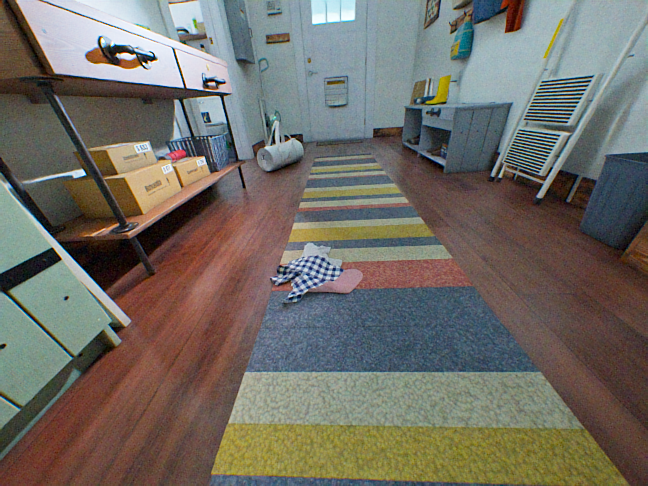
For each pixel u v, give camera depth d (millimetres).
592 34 1047
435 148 2138
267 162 2184
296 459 391
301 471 378
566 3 1156
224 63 1424
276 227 1171
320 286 729
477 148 1682
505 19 1560
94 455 418
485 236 960
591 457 368
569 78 1065
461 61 2106
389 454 388
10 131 759
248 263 912
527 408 431
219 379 522
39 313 446
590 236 907
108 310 628
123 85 775
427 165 2022
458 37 1945
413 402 452
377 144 3187
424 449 391
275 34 3185
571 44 1140
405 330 595
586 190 1087
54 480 392
